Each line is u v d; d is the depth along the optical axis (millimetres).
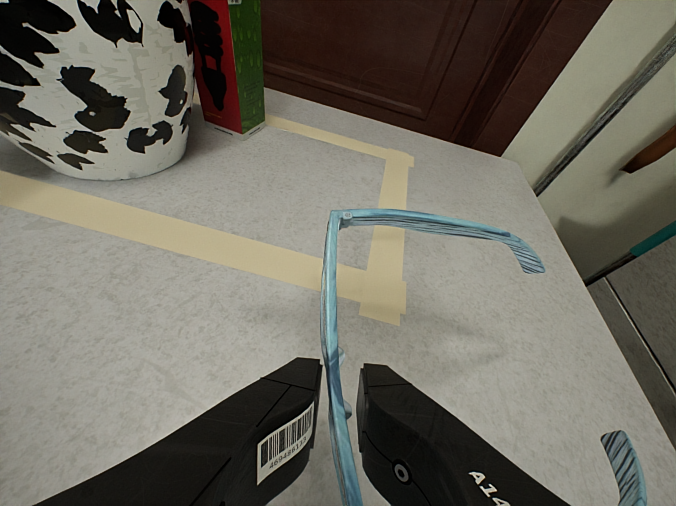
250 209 268
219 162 310
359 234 277
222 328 184
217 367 167
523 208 385
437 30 596
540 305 262
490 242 314
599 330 256
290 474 63
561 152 580
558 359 224
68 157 219
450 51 619
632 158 524
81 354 157
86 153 218
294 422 61
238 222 253
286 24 648
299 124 417
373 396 68
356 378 180
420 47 625
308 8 617
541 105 525
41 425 134
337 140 408
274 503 132
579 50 456
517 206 386
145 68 195
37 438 130
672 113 491
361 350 194
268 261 230
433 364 198
